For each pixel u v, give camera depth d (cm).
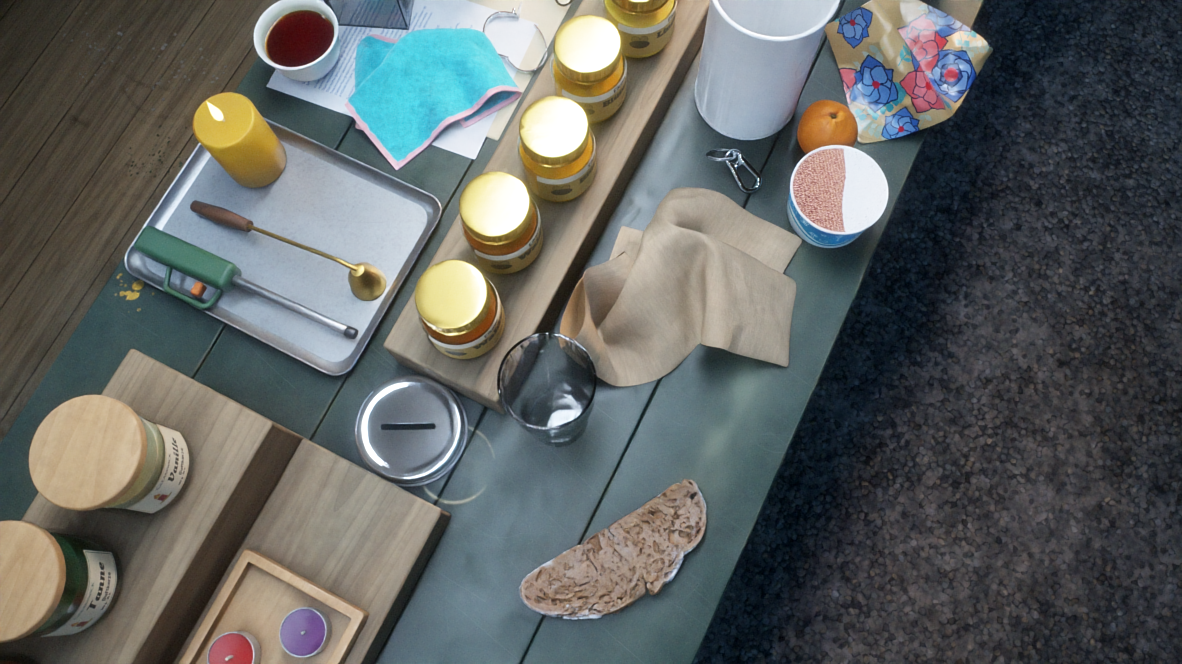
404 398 81.7
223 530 71.3
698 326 83.7
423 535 75.3
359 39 94.4
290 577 72.8
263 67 93.8
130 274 87.8
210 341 85.7
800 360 83.7
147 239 85.5
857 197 82.7
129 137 192.8
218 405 71.6
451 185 89.6
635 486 80.9
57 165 191.4
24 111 195.3
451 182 89.7
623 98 83.0
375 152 90.8
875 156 89.3
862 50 89.0
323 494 76.4
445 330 70.9
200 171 90.2
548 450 82.0
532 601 76.8
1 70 198.4
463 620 78.1
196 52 198.2
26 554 59.6
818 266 86.2
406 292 86.5
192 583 70.2
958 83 90.6
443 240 81.6
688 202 84.6
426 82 90.7
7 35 200.9
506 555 79.5
